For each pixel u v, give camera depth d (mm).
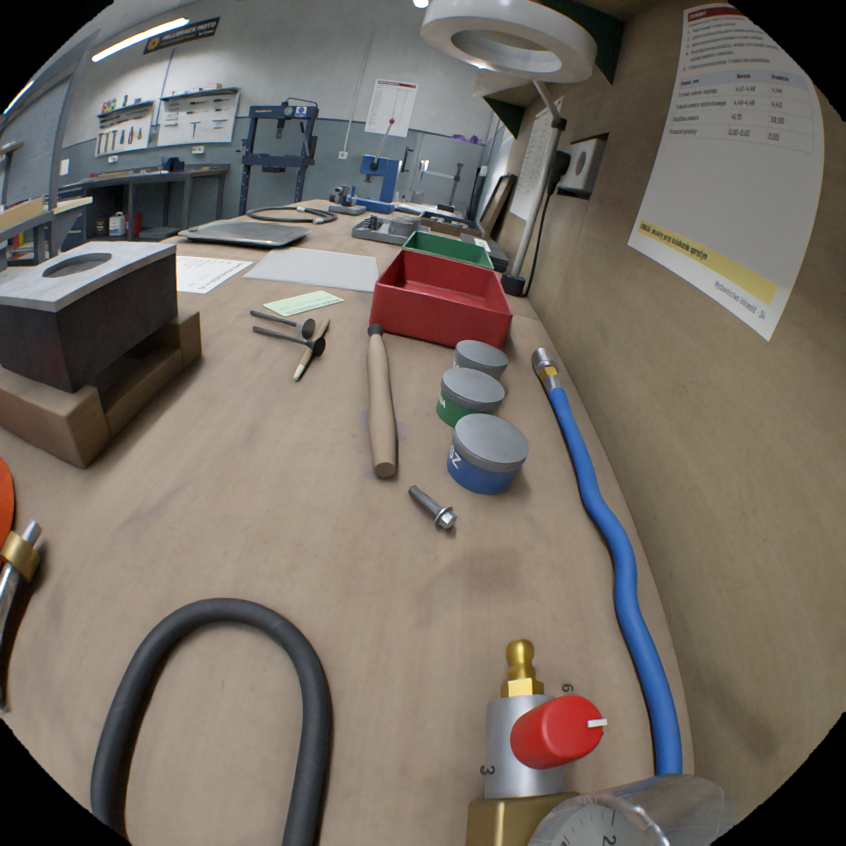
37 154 840
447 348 392
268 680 119
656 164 254
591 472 245
